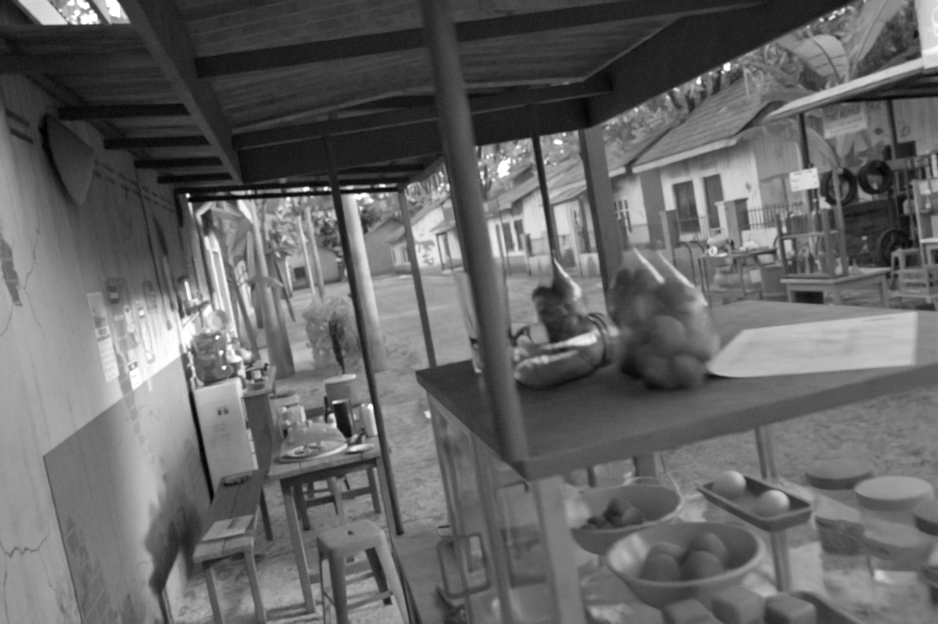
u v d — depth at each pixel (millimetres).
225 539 4187
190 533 5307
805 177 7610
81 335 3672
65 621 2764
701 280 10503
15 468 2597
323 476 4154
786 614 903
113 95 4019
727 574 980
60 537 2883
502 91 4613
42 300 3210
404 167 7263
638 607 1622
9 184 3079
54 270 3451
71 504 3062
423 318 9338
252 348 13740
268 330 13687
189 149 5909
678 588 989
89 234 4189
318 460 4138
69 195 3938
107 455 3696
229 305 11572
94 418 3606
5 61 3031
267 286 12822
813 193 12693
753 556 1049
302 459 4175
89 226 4222
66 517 2977
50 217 3543
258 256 13533
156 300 5774
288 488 4113
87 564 3108
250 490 5032
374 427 4460
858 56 13857
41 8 3510
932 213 9030
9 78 3326
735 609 885
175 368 5986
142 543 4012
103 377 3913
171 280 6650
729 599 899
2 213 2940
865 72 15153
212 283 9185
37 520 2696
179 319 6669
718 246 10261
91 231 4244
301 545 4141
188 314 7251
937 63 9078
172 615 4341
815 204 12697
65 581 2843
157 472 4678
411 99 4310
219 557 3988
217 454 6364
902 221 13083
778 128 15041
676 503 1269
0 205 2935
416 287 9303
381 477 4202
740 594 906
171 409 5504
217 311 8386
